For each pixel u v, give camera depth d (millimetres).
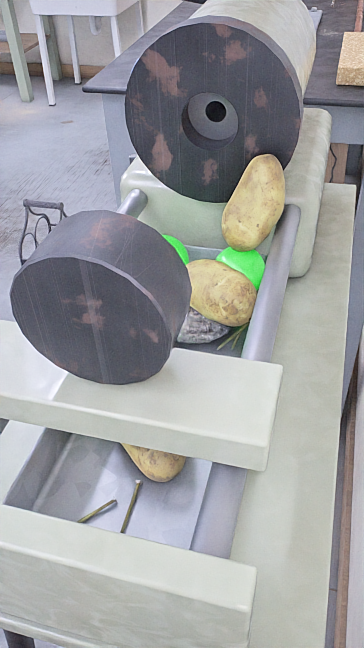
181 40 510
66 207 2456
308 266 661
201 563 296
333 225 770
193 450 345
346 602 1070
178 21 1364
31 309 328
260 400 348
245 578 289
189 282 342
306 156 657
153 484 465
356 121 968
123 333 321
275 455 487
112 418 346
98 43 3667
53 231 327
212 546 311
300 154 661
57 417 362
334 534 1257
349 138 991
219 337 586
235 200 564
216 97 566
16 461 493
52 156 2871
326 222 777
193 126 593
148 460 448
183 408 346
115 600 316
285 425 511
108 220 318
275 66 503
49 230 1973
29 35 3599
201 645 328
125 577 293
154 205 649
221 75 521
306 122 735
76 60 3620
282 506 449
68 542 308
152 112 563
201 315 588
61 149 2934
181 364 375
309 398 534
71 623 367
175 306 319
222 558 299
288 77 506
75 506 452
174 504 450
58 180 2660
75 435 507
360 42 1052
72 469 479
